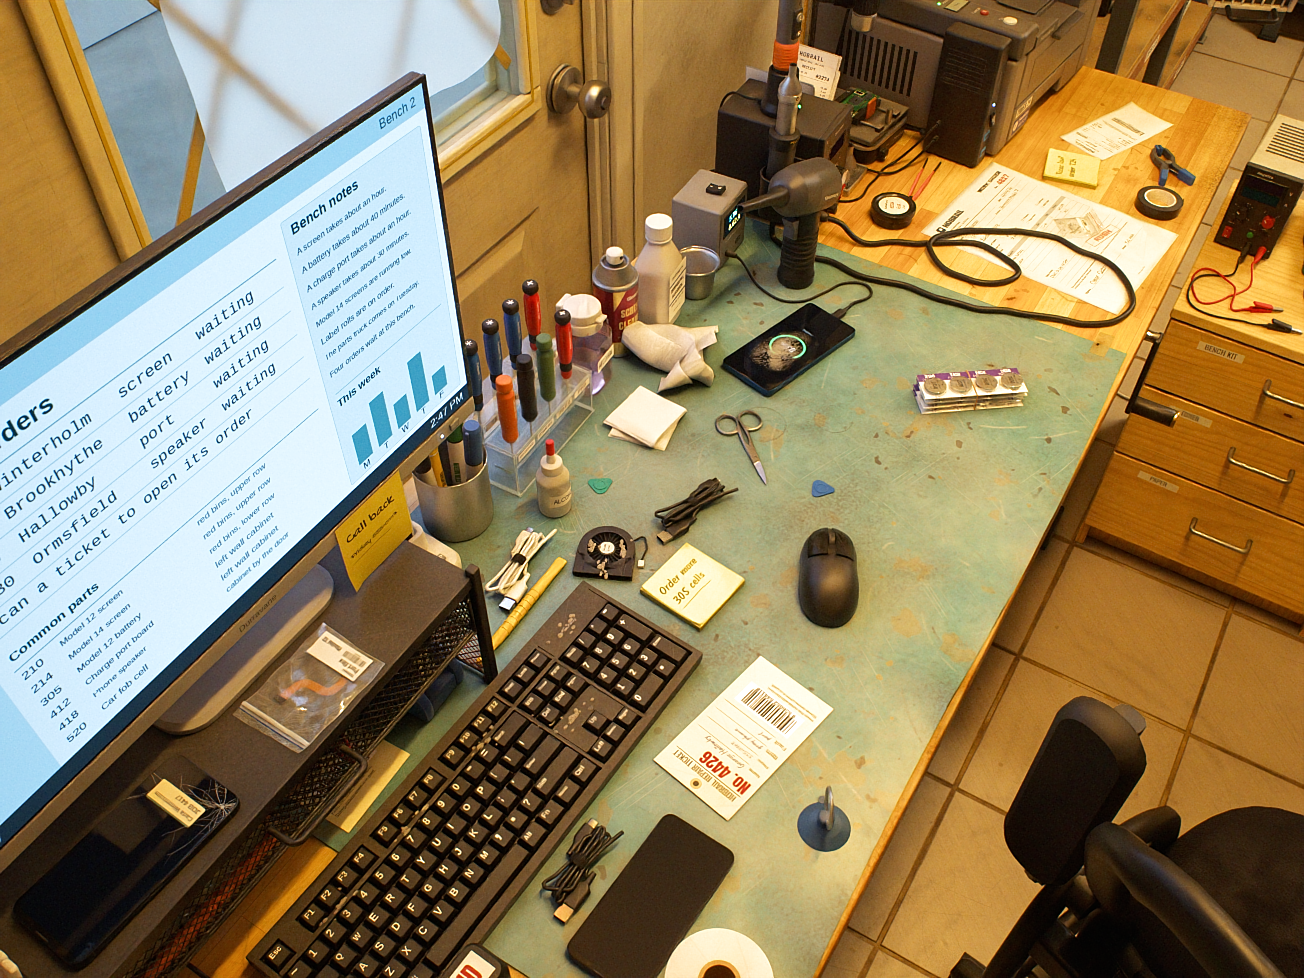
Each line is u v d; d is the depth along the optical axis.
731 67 1.932
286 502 0.831
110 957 0.754
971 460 1.277
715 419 1.317
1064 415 1.323
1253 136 3.227
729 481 1.254
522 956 0.916
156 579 0.745
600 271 1.309
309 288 0.762
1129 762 0.872
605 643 1.092
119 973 0.753
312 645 0.921
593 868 0.965
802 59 1.583
